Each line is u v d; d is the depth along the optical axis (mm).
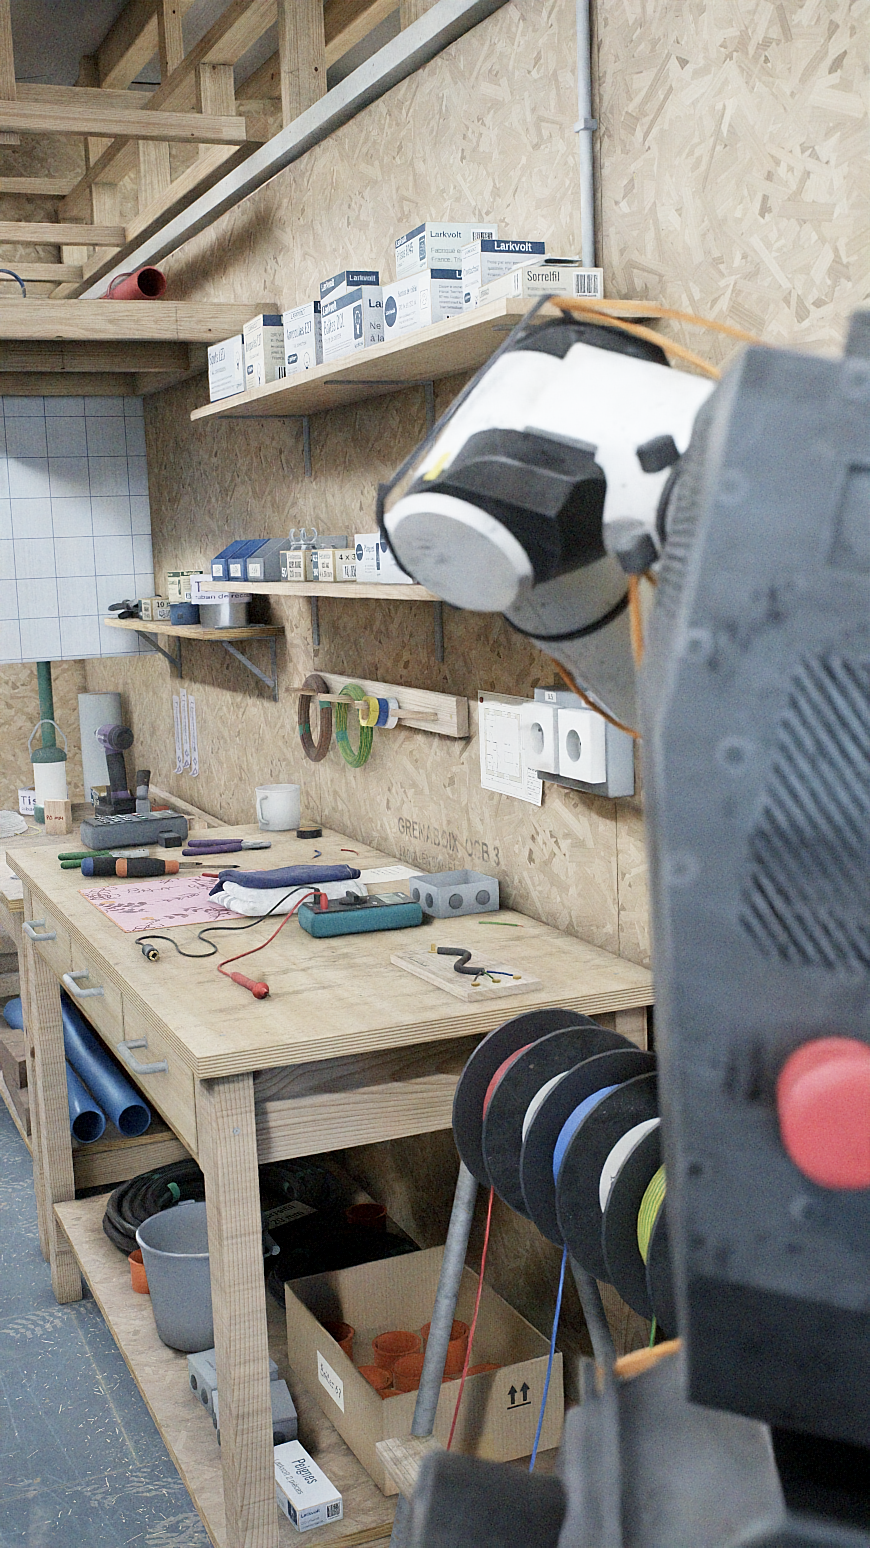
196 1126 1877
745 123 1681
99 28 4725
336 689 2961
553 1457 2122
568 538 740
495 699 2374
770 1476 489
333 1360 2193
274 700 3377
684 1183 423
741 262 1710
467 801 2505
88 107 2967
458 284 2095
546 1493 549
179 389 3885
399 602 2693
